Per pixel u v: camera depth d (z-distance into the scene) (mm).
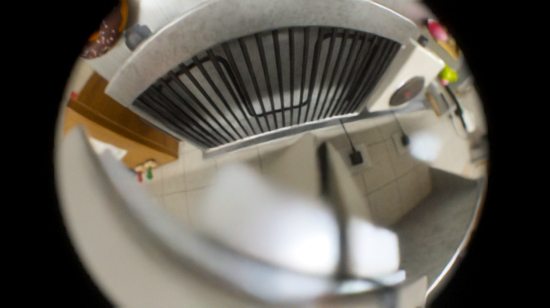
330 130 385
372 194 314
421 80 133
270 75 187
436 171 236
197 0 54
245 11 54
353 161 324
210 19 53
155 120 135
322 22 68
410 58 98
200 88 121
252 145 390
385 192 307
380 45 82
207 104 213
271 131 275
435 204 181
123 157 259
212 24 58
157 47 53
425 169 286
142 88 80
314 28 108
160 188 411
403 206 278
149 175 334
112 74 67
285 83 212
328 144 59
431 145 300
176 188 401
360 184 329
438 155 278
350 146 363
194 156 423
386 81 195
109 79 69
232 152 398
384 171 325
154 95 130
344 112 250
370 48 91
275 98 248
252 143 392
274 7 54
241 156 399
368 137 362
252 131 255
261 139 392
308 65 176
